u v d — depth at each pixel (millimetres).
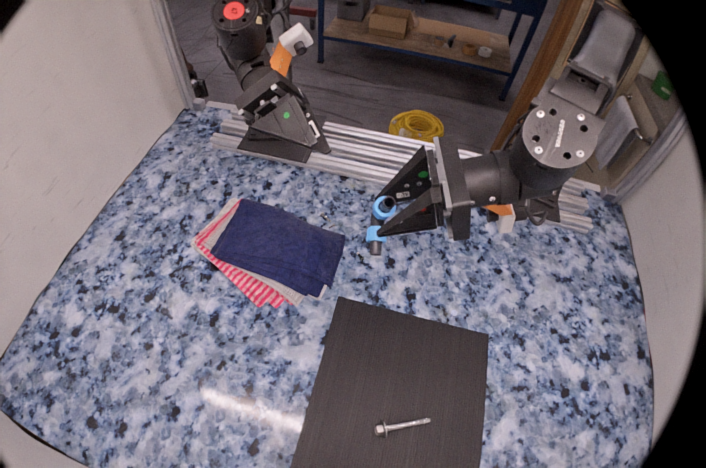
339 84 2557
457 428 533
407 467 503
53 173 625
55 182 635
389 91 2515
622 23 351
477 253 723
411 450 516
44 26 504
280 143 853
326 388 569
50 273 671
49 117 582
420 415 545
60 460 456
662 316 585
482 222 768
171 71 888
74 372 573
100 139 722
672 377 511
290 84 449
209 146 899
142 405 549
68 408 538
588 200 814
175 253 715
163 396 559
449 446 518
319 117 911
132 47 728
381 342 613
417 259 713
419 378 578
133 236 738
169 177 836
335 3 3444
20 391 547
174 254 714
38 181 595
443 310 651
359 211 782
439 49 2419
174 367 586
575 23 1141
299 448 518
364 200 800
